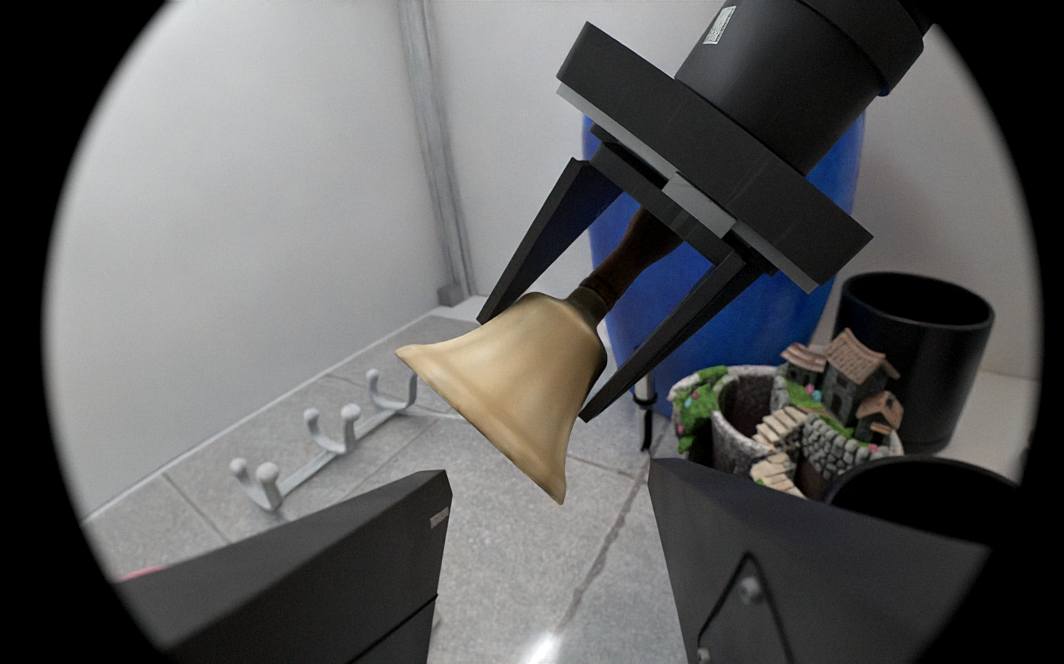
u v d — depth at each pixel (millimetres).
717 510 59
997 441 405
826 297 417
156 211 469
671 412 500
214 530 414
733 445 344
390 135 751
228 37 494
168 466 512
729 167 113
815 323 429
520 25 659
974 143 431
